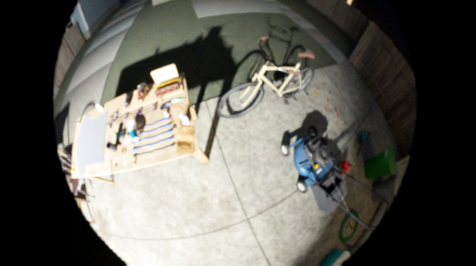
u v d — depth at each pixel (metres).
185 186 1.345
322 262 0.626
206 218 1.159
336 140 1.764
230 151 1.638
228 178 1.454
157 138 0.860
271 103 2.071
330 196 0.921
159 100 1.034
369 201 1.031
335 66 2.917
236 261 0.841
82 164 0.538
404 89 1.253
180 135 0.886
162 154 0.803
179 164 1.482
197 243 0.952
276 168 1.543
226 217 1.188
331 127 1.896
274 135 1.789
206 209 1.222
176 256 0.780
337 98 2.274
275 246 0.958
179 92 1.080
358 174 1.390
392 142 1.657
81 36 3.296
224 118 1.880
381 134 1.816
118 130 0.834
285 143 1.581
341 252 0.551
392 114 1.807
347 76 2.777
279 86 1.815
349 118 2.022
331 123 1.939
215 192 1.349
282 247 0.939
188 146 0.850
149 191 1.218
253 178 1.469
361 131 1.864
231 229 1.105
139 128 0.871
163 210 1.123
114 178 1.160
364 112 2.147
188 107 1.022
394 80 1.617
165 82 1.118
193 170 1.466
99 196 0.889
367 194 1.128
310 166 1.365
